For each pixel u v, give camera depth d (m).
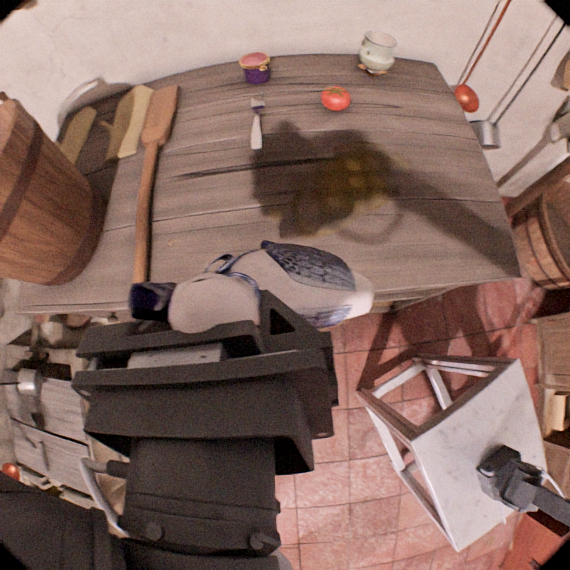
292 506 1.040
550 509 0.197
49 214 0.324
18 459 0.862
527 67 0.437
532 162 0.908
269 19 0.450
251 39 0.506
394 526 0.969
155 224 0.475
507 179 1.095
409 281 0.425
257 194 0.472
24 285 0.478
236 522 0.061
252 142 0.457
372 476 1.048
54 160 0.316
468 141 0.475
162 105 0.524
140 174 0.503
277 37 0.505
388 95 0.509
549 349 0.967
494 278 0.415
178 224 0.472
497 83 0.546
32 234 0.305
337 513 1.016
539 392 1.003
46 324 1.111
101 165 0.521
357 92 0.514
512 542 0.762
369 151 0.477
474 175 0.457
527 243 1.065
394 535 0.954
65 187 0.350
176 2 0.364
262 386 0.084
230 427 0.075
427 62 0.536
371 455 1.072
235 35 0.488
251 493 0.072
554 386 0.892
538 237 0.965
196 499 0.062
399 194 0.457
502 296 1.167
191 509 0.060
